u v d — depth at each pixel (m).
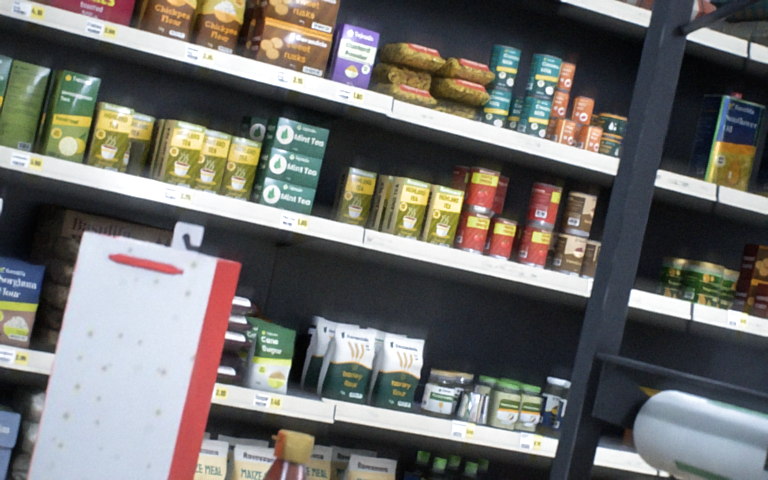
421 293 4.931
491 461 5.069
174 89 4.582
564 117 5.080
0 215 4.417
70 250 3.951
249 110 4.674
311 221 4.222
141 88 4.545
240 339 4.141
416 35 4.862
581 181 5.121
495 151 4.994
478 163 4.974
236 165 4.243
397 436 4.935
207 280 1.607
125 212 4.553
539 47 5.027
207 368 1.688
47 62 4.437
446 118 4.409
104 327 1.613
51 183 4.465
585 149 4.638
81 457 1.609
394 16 4.829
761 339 5.438
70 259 3.970
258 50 4.173
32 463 1.614
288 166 4.262
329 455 4.595
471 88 4.492
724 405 1.827
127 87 4.529
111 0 4.078
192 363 1.603
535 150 4.518
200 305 1.606
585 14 4.826
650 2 4.674
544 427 4.768
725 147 4.910
